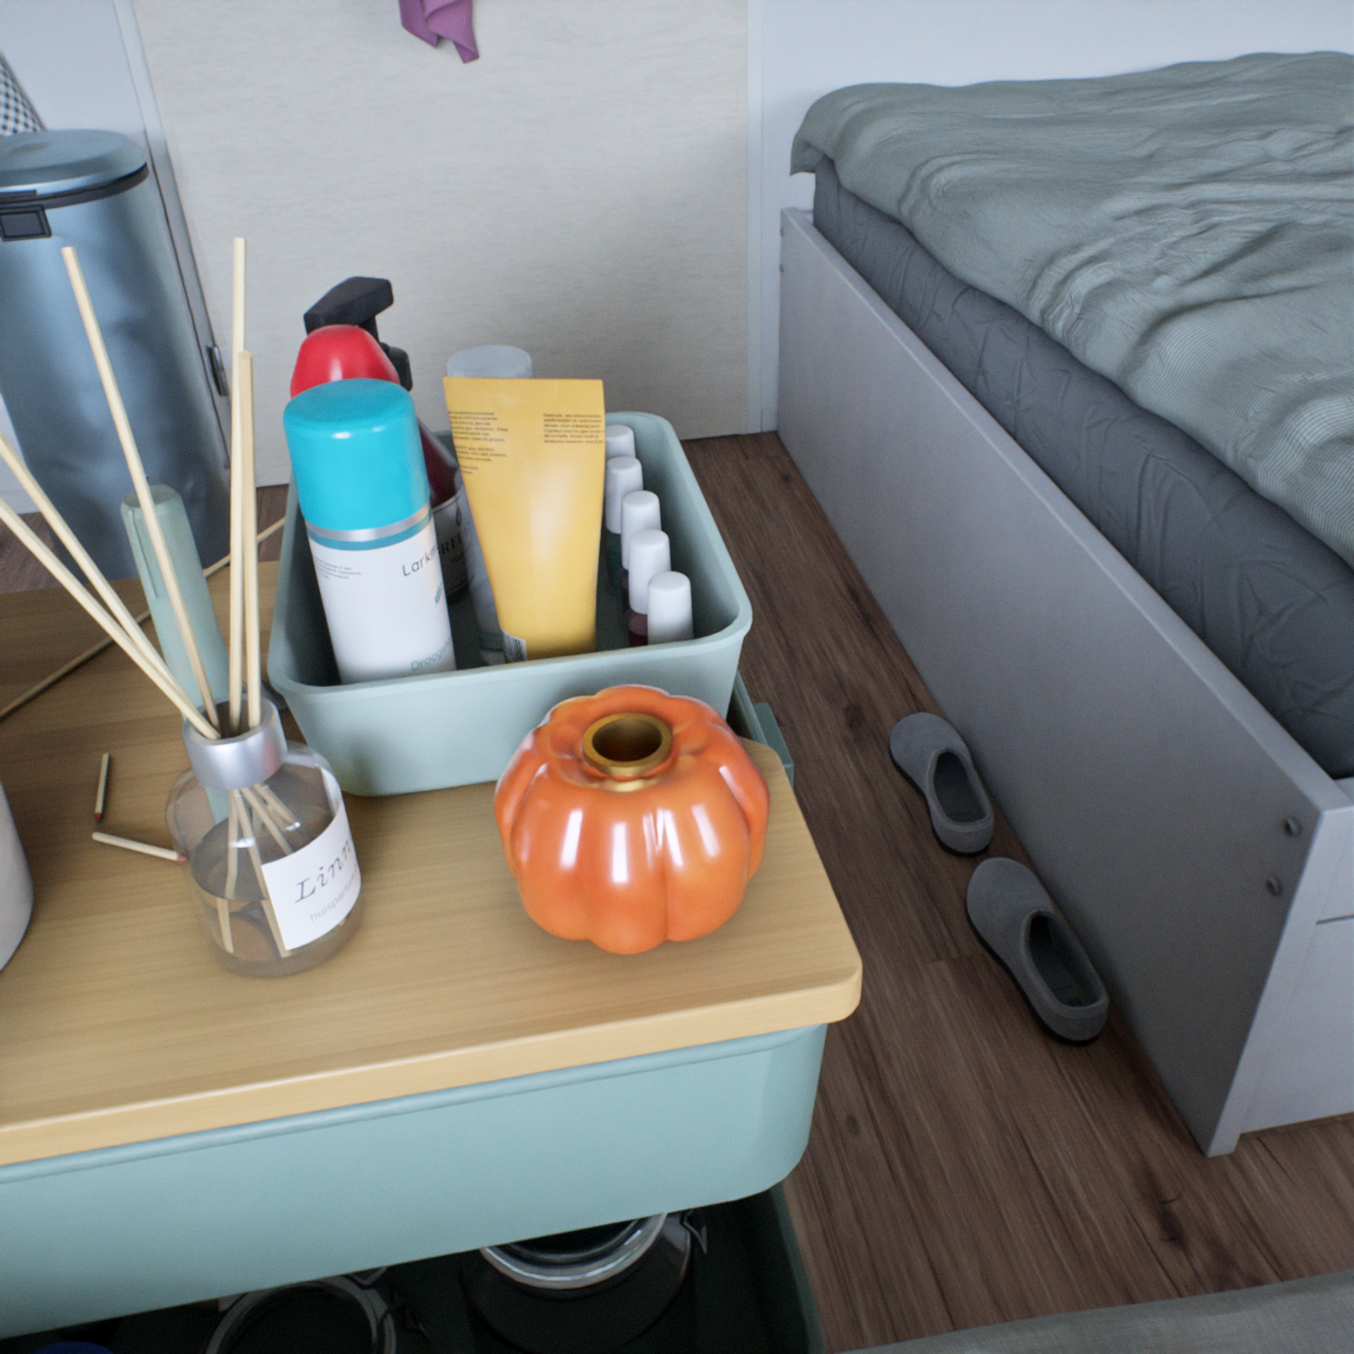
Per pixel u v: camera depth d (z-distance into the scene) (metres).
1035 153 1.803
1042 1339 0.485
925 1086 1.325
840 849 1.613
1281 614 1.076
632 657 0.483
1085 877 1.432
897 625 1.980
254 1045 0.418
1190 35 2.321
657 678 0.495
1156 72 2.240
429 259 2.278
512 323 2.370
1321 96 1.961
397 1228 0.472
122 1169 0.421
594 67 2.152
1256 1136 1.266
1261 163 1.749
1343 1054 1.203
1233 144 1.803
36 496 0.365
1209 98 2.011
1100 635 1.319
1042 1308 1.134
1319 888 1.044
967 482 1.621
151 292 1.945
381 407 0.444
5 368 1.938
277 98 2.091
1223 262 1.425
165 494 0.418
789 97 2.255
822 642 1.985
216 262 2.216
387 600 0.473
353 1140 0.435
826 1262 1.175
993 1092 1.316
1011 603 1.534
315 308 0.529
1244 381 1.181
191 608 0.432
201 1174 0.431
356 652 0.487
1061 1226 1.196
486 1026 0.421
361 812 0.509
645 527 0.566
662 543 0.534
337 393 0.455
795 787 1.711
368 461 0.442
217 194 2.155
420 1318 0.745
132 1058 0.415
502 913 0.462
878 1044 1.369
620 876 0.405
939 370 1.710
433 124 2.156
